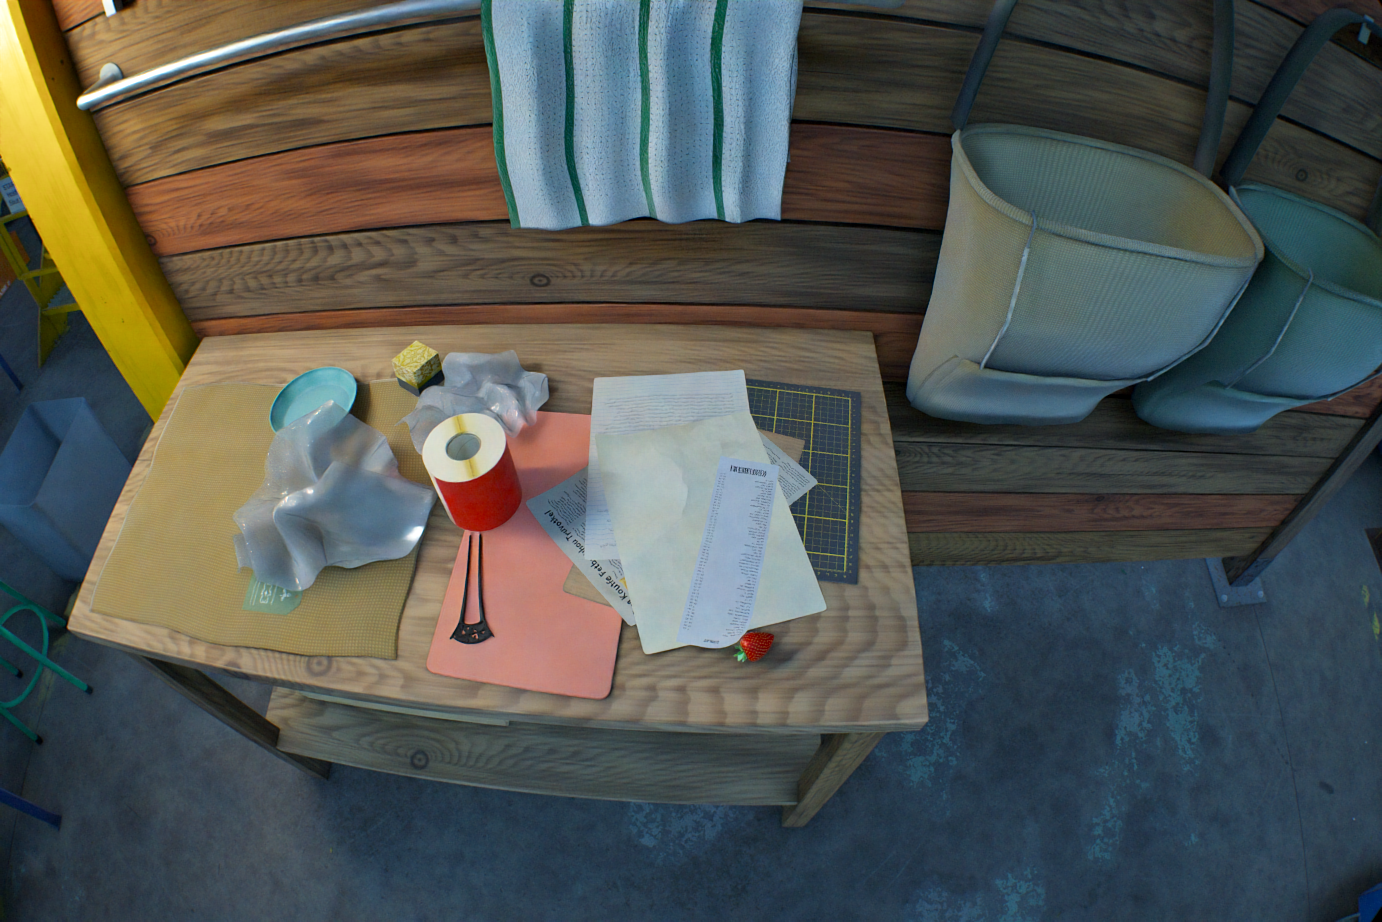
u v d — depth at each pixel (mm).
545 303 1075
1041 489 1385
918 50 724
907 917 1263
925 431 1262
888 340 1097
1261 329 738
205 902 1210
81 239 838
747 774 1244
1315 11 529
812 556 841
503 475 821
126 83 629
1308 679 1479
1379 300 617
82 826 1263
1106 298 703
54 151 701
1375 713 1360
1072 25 660
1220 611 1653
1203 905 1157
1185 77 675
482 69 768
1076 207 862
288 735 1262
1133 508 1430
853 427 960
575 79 690
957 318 833
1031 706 1546
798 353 1050
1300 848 1178
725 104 701
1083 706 1532
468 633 777
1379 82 564
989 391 994
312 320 1098
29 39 555
